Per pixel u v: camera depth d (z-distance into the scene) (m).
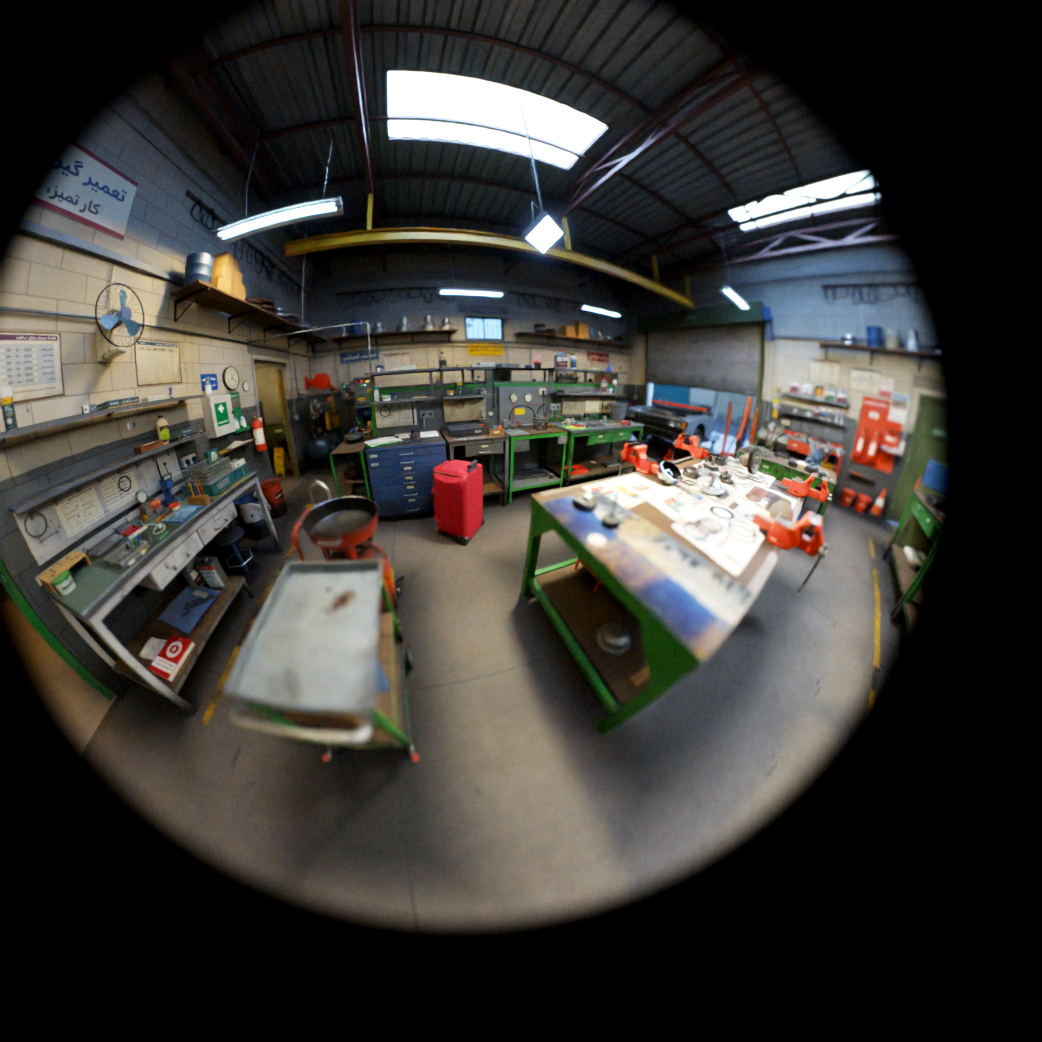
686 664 0.323
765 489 0.885
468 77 0.682
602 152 1.400
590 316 5.688
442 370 2.867
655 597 0.532
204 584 1.080
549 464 3.489
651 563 0.675
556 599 1.228
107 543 0.434
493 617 1.356
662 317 4.427
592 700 0.706
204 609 0.885
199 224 0.994
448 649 1.135
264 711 0.325
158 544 0.626
